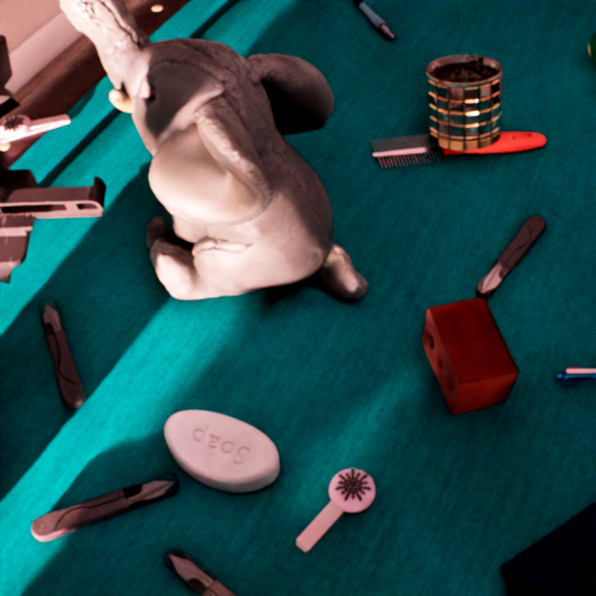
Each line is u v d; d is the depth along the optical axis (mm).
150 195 762
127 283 693
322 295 678
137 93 569
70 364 628
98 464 582
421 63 889
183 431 566
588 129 811
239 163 520
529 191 752
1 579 525
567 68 882
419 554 531
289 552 536
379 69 883
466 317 596
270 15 963
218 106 531
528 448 579
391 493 561
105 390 624
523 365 626
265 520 551
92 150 809
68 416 609
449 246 709
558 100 843
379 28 931
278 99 600
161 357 643
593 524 512
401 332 651
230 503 560
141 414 609
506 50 906
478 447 582
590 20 952
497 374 562
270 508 557
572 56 898
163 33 876
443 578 519
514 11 963
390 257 703
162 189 580
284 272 634
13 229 398
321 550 536
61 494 567
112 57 569
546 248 704
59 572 528
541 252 701
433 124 769
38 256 717
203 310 672
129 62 565
